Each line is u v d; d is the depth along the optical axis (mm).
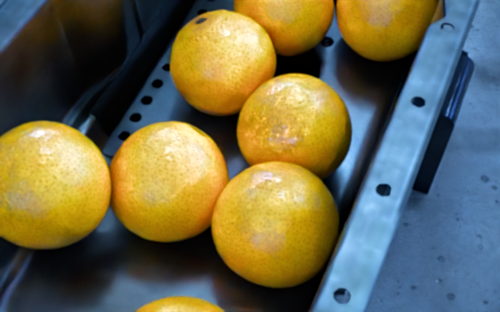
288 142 396
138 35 488
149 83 501
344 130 409
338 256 298
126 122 481
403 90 351
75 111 458
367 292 289
